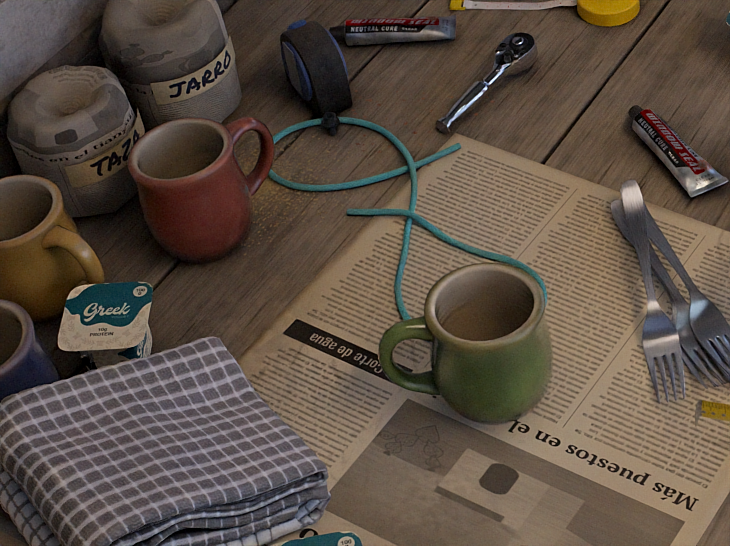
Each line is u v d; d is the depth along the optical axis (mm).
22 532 825
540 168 1161
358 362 1020
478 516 928
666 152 1147
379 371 1014
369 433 975
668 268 1082
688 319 1033
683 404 991
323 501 917
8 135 1076
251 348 1029
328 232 1112
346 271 1082
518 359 930
